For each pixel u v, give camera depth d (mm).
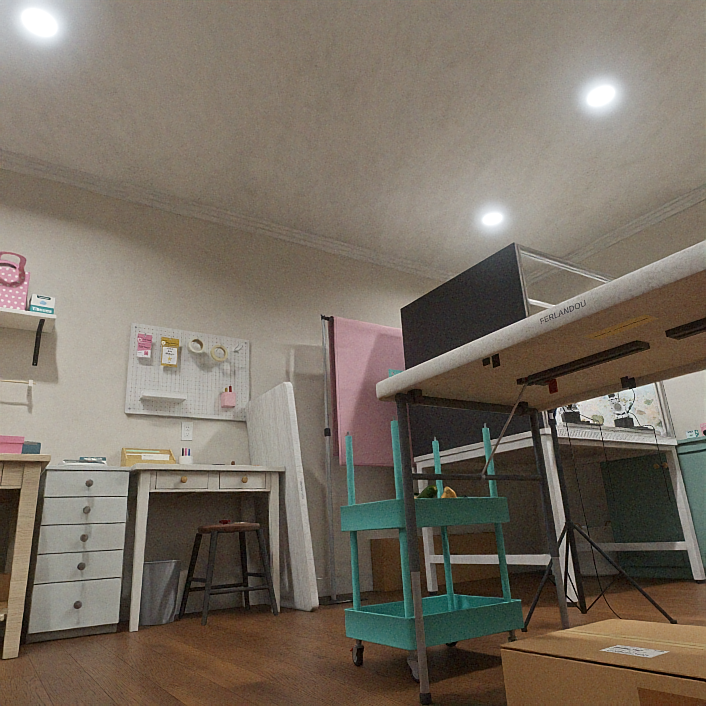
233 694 1380
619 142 3455
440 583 3890
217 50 2650
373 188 3776
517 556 2786
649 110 3198
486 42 2690
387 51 2709
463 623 1493
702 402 3825
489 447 1770
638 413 3583
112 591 2527
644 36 2706
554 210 4164
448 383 1419
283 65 2755
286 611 2908
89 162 3366
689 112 3232
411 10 2503
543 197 3990
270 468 3056
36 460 2222
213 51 2655
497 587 3492
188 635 2316
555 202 4061
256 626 2456
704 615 2104
